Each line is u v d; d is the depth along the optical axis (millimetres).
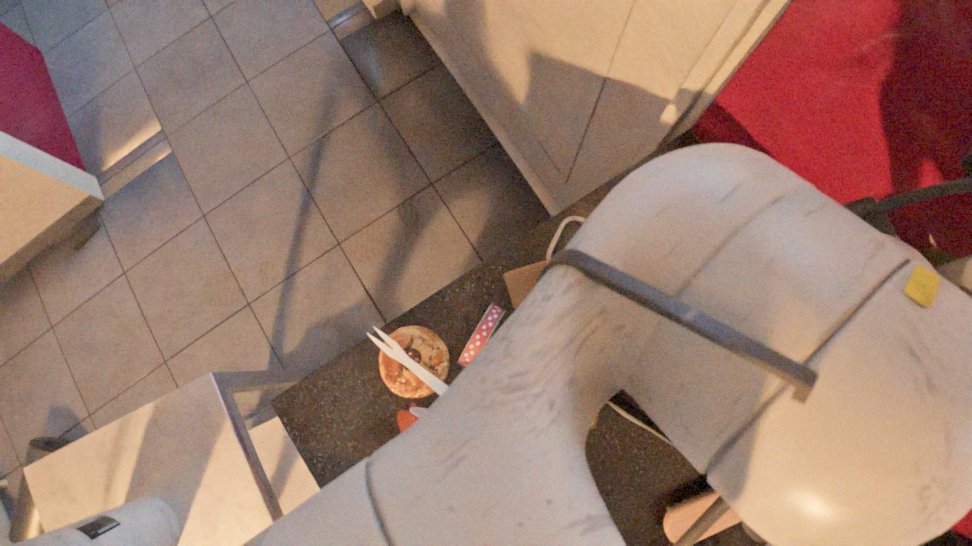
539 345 100
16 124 1343
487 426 93
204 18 1694
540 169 1485
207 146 1616
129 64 1676
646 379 114
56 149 1494
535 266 599
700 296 101
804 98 433
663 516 562
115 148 1627
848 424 81
